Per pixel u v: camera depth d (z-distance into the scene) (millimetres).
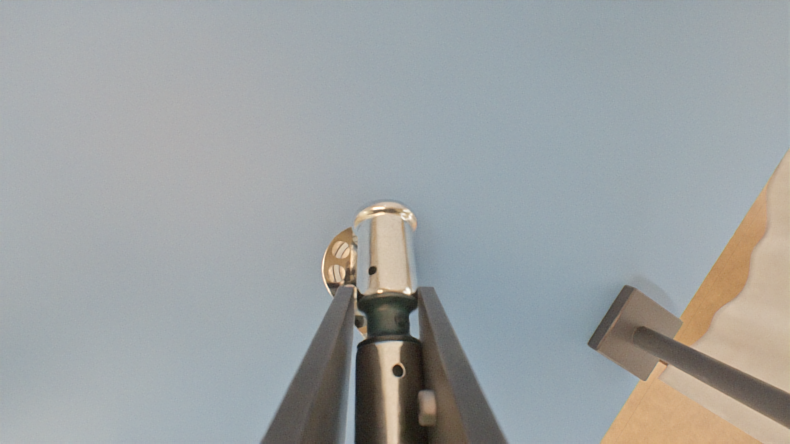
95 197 200
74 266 202
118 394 216
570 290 268
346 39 215
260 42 206
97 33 190
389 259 94
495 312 258
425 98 228
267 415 235
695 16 259
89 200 200
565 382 278
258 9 204
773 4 270
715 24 263
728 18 264
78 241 201
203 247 214
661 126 265
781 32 275
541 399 276
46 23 186
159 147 203
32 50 186
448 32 226
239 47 204
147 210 206
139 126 200
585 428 287
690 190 277
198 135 206
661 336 253
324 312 234
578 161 255
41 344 204
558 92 246
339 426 69
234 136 210
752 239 1232
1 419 205
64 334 206
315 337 64
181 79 201
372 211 103
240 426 233
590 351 279
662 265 281
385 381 76
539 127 246
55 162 194
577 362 278
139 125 200
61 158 194
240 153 211
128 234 206
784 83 281
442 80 229
